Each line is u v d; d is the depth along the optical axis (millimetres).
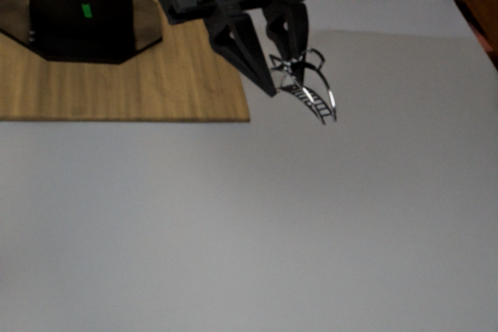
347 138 931
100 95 820
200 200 768
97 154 767
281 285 723
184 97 866
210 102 876
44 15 845
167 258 700
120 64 870
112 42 883
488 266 846
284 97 949
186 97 868
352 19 1161
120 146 787
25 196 699
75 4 827
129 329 634
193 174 793
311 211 812
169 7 534
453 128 1032
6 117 754
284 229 779
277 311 698
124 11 881
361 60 1081
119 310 644
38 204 697
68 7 827
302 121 925
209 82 903
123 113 811
